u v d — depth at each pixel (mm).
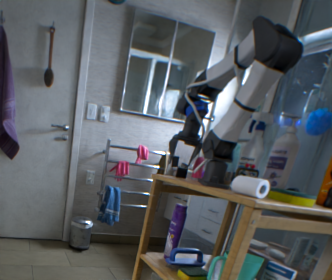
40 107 2173
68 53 2054
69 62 2081
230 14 2151
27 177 2380
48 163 2368
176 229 1047
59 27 1971
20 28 1925
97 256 2418
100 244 2736
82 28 2021
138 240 2858
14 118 2167
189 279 926
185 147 2547
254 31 644
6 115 1984
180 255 1196
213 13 2125
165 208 2757
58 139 2303
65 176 2445
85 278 1982
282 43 596
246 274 800
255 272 802
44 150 2317
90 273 2072
